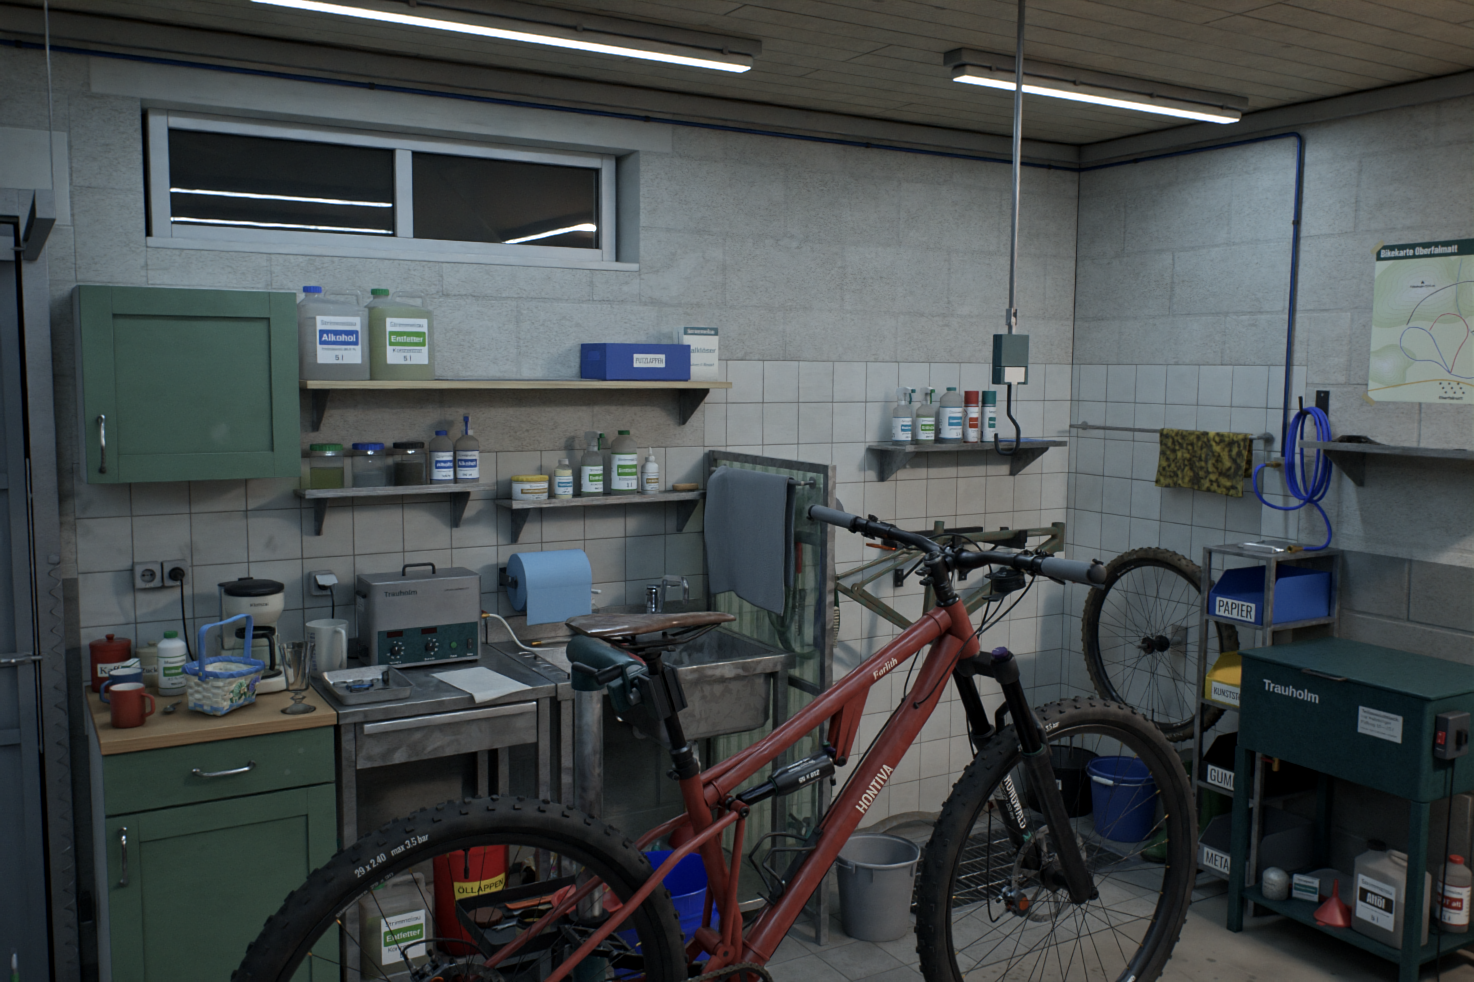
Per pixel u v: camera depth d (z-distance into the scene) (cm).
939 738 508.9
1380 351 409.8
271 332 335.7
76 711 348.2
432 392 390.6
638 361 401.1
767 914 212.9
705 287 435.7
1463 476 388.4
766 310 449.3
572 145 410.8
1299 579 417.4
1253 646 456.5
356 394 378.9
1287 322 438.8
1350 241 417.2
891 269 475.2
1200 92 409.3
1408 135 398.7
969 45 356.8
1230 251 457.6
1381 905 368.1
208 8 327.0
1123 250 501.0
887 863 415.3
